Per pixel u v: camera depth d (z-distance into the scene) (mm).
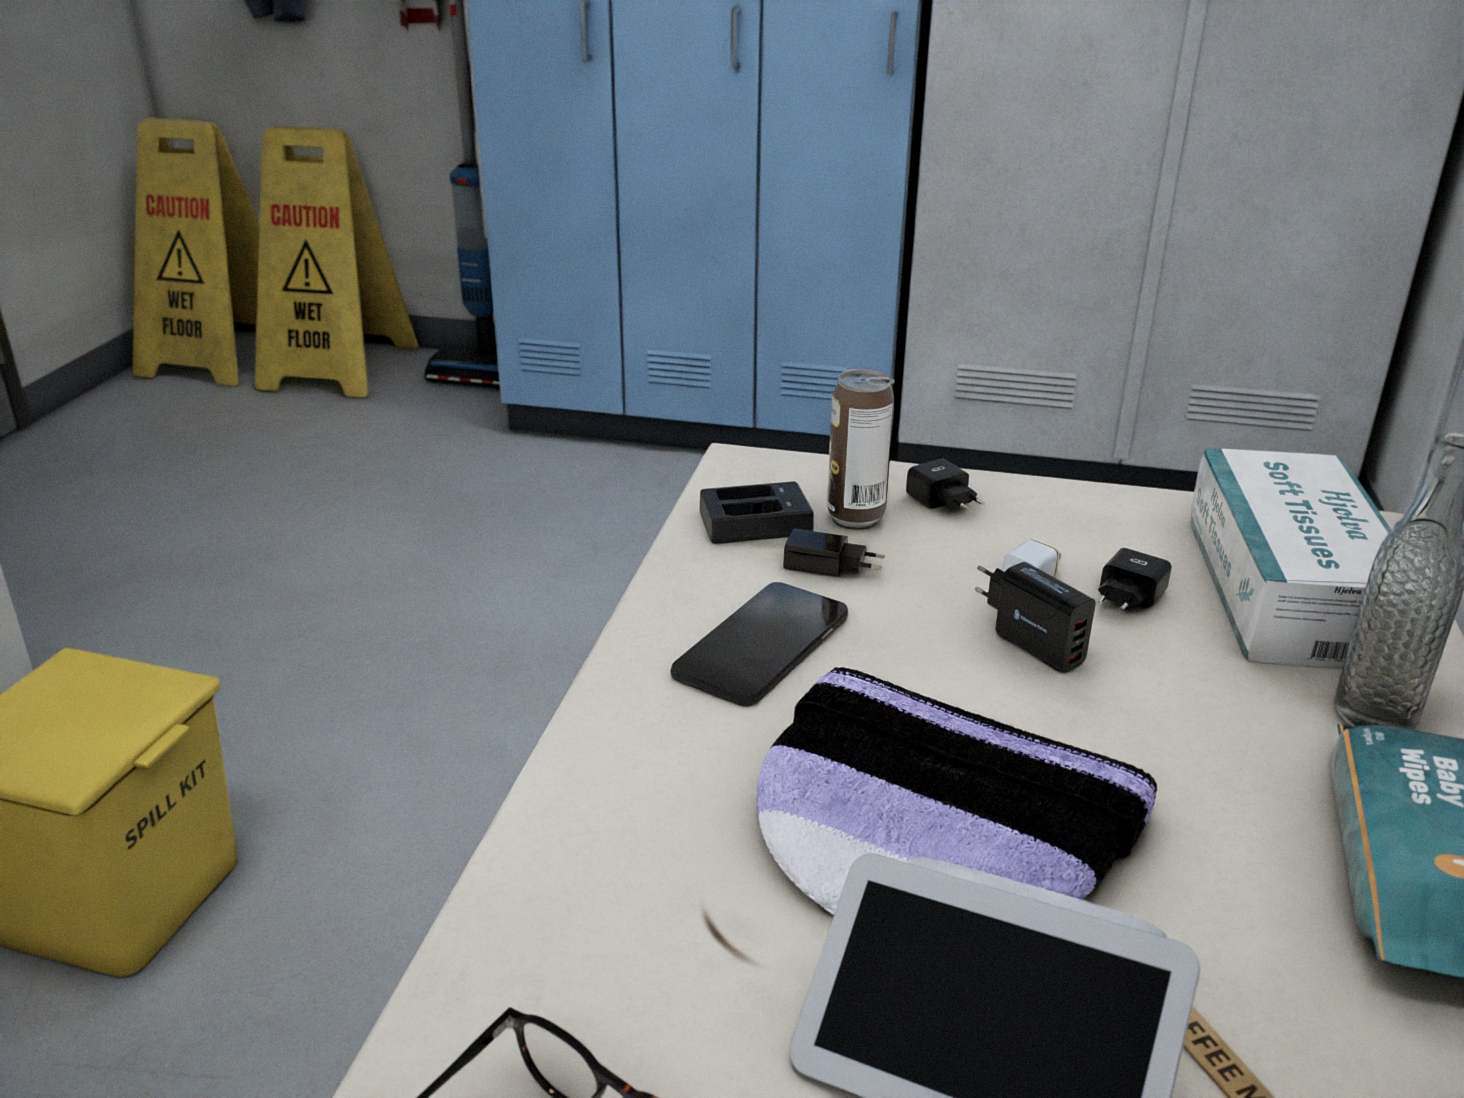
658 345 2850
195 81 3331
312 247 3168
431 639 2295
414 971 703
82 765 1512
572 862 778
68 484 2813
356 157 3334
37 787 1478
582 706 914
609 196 2713
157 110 3393
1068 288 2594
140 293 3292
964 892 654
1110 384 2669
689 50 2535
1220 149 2410
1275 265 2487
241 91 3316
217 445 2993
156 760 1544
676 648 979
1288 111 2355
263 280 3205
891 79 2479
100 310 3280
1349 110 2332
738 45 2511
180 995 1599
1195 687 941
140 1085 1485
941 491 1170
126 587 2441
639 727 894
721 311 2780
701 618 1016
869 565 1064
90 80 3151
